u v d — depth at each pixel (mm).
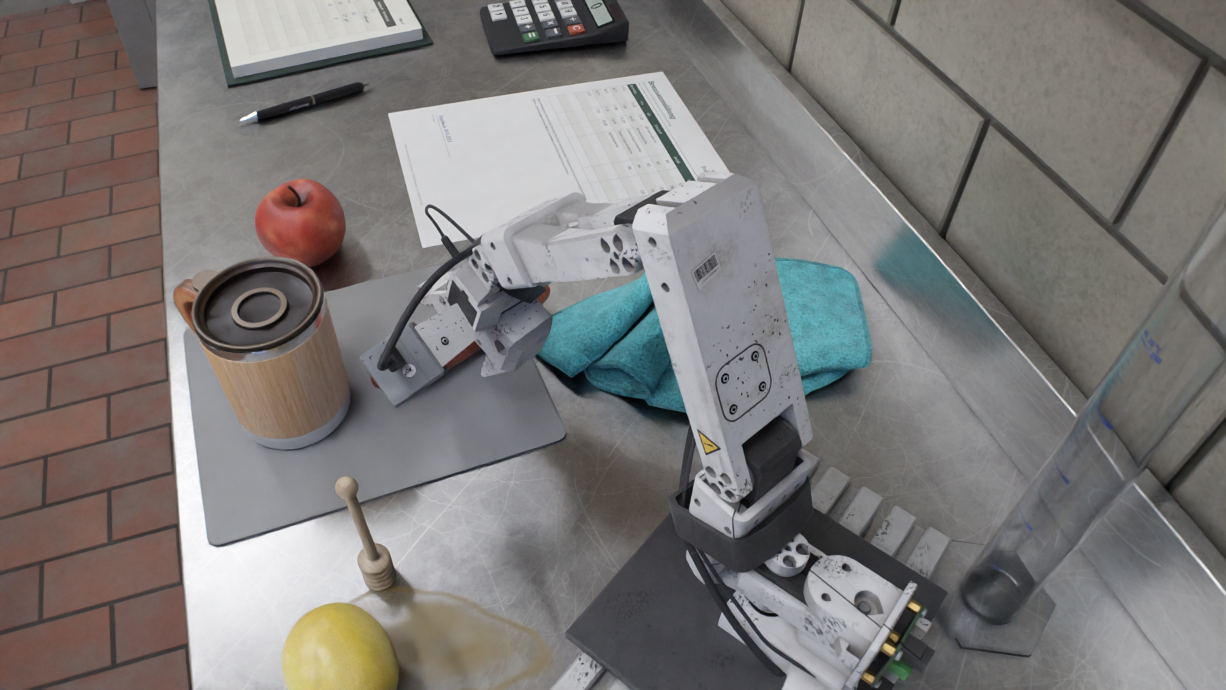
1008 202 595
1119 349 533
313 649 458
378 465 604
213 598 536
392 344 455
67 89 2500
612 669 470
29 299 1926
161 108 889
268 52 934
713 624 489
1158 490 515
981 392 638
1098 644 531
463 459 610
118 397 1751
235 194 798
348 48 955
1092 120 510
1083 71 507
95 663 1383
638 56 976
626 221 379
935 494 604
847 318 690
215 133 861
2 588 1461
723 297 365
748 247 368
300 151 844
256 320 553
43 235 2070
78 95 2479
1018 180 581
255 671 507
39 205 2145
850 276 742
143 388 1768
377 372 499
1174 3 439
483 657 518
